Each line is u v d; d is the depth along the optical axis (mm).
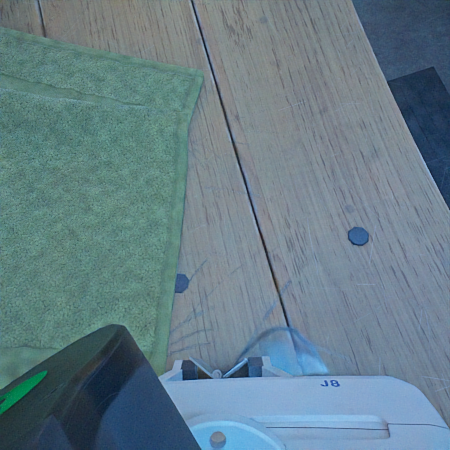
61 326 293
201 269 306
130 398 81
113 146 339
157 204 321
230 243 312
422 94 1386
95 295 299
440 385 271
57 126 342
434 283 292
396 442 169
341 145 335
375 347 280
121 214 320
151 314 291
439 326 283
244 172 333
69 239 315
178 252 307
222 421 160
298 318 289
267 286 298
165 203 321
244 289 299
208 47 379
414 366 275
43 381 88
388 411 190
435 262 297
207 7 394
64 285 303
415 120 1355
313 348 282
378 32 1490
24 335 293
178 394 208
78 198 327
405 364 276
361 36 370
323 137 339
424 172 322
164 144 333
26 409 73
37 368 110
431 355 277
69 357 96
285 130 343
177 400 202
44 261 310
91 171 335
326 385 211
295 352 284
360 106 346
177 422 92
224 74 367
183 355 286
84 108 337
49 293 302
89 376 76
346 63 362
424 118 1355
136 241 311
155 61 370
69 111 338
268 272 302
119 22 394
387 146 332
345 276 297
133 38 387
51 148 344
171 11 395
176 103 353
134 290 298
